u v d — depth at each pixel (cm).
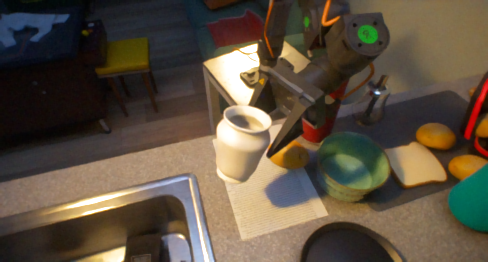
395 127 69.0
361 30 35.6
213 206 56.1
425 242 50.9
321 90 41.8
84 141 183.9
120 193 57.8
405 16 124.3
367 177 58.5
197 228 53.0
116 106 205.1
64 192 58.5
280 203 56.3
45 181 60.3
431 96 76.2
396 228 52.7
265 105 46.4
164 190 58.3
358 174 59.2
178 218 64.1
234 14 205.7
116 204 56.4
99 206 56.1
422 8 115.2
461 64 104.7
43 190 58.9
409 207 55.4
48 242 58.4
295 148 58.7
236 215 54.8
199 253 50.0
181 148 65.7
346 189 51.0
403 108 73.3
